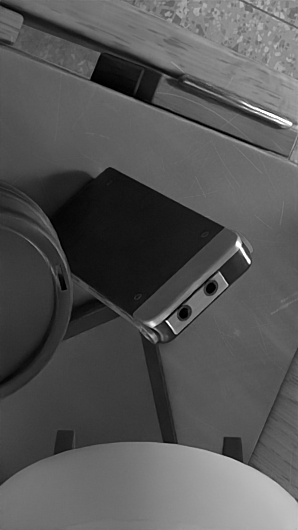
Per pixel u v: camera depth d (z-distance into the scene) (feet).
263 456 1.748
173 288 1.228
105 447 0.826
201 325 1.636
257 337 1.693
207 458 0.819
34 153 1.430
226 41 4.853
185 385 1.655
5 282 1.062
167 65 1.566
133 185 1.404
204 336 1.645
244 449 1.747
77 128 1.449
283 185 1.632
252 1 4.856
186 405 1.666
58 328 1.093
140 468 0.791
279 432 1.734
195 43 1.575
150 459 0.803
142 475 0.784
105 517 0.741
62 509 0.759
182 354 1.635
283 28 4.972
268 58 4.981
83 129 1.453
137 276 1.274
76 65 4.553
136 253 1.305
